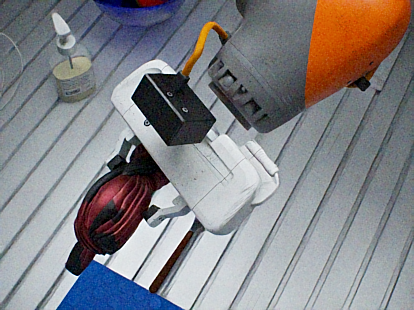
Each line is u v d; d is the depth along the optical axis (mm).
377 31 579
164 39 1269
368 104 1196
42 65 1224
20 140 1129
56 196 1070
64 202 1064
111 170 665
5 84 1196
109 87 1199
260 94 597
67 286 984
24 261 1004
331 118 1178
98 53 1254
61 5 1313
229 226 612
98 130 1155
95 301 968
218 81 611
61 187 1079
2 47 1247
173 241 1032
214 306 974
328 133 1158
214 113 1173
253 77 594
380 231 1065
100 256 1013
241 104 603
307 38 580
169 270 989
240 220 621
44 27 1278
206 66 1234
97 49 1250
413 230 1068
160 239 1046
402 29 601
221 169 617
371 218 1065
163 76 585
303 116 1190
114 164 664
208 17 1305
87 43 1258
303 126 1163
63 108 1169
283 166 1115
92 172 1097
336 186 1096
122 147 669
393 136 1157
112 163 665
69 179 1088
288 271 1022
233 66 602
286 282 1000
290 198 1095
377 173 1113
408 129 1167
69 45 1068
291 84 596
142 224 1046
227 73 610
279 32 587
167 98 559
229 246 1043
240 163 609
